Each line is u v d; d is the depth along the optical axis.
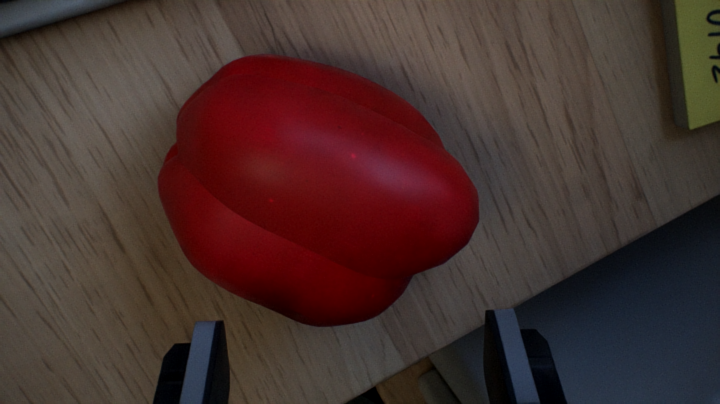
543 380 0.231
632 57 0.357
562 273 0.375
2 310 0.327
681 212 0.381
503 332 0.240
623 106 0.362
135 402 0.348
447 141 0.348
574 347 0.409
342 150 0.268
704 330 0.384
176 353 0.243
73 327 0.334
